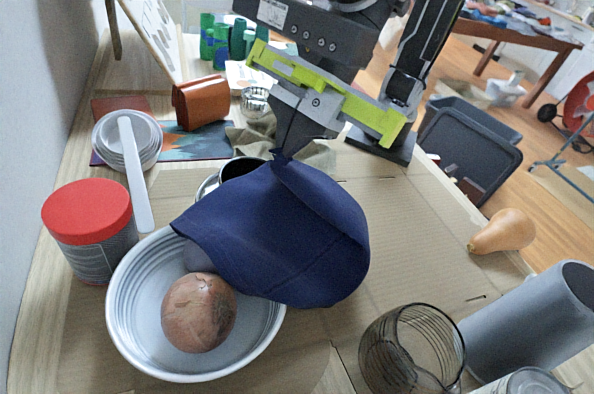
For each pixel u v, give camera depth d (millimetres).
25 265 324
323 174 413
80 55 598
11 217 305
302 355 320
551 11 3885
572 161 2651
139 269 330
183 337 259
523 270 481
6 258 288
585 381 360
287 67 305
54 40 460
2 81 302
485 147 1717
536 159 2516
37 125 384
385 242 461
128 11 475
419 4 471
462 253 477
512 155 1629
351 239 359
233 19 867
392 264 433
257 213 373
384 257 439
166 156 500
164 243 351
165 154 503
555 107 3048
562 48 2932
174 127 561
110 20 626
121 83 618
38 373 262
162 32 661
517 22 2542
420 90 558
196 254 312
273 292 300
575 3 4057
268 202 384
